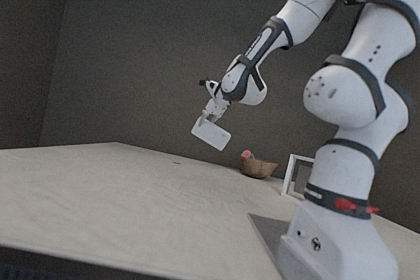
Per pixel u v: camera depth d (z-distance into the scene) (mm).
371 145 381
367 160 368
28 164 579
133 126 1613
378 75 344
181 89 1611
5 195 378
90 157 841
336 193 377
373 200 1216
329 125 1671
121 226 363
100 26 1562
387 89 368
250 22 1602
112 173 682
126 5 1561
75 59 1569
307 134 1669
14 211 333
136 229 364
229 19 1595
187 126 1629
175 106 1617
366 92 345
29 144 1504
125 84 1593
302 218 413
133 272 264
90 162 760
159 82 1602
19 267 232
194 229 416
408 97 381
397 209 1067
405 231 814
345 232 336
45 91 1541
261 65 1624
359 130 410
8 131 1319
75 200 423
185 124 1627
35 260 247
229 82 579
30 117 1461
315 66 1640
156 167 945
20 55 1286
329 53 1639
